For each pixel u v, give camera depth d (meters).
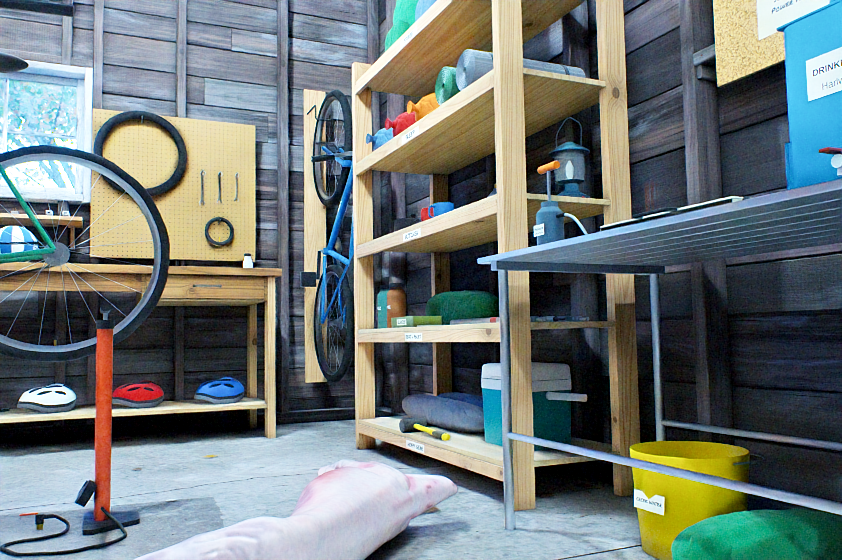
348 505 1.529
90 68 4.113
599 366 2.690
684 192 2.328
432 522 2.018
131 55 4.306
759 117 2.066
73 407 3.811
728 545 1.391
